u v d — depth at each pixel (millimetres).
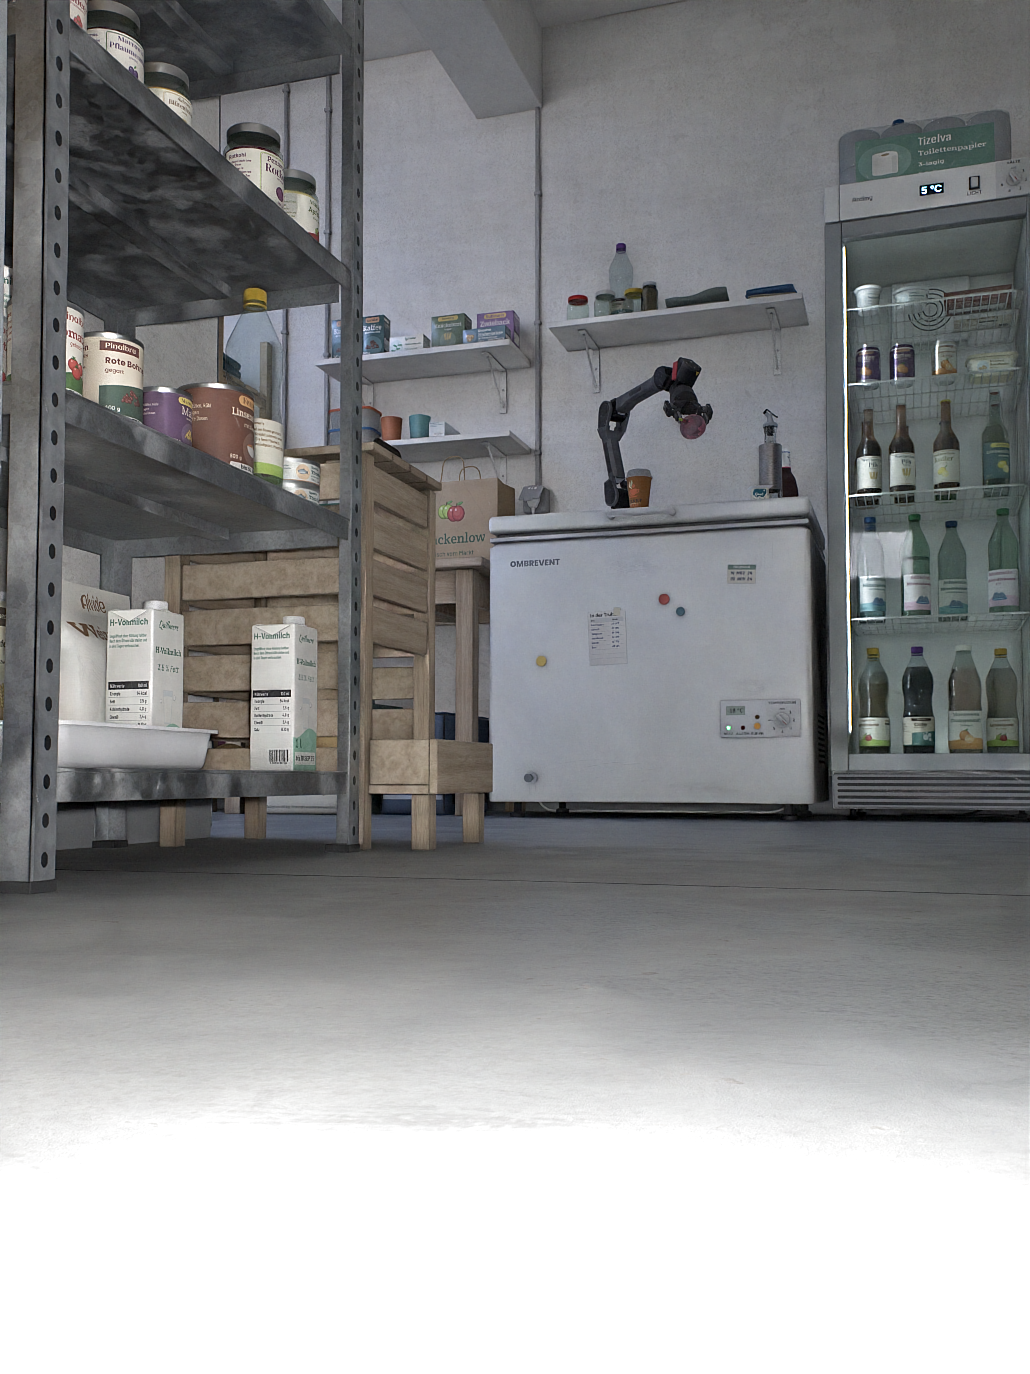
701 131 4241
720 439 4156
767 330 4132
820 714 3600
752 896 1184
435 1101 431
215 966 741
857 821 3314
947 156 3503
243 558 2302
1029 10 3949
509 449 4295
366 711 1968
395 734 2251
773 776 3358
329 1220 316
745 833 2560
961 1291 275
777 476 3560
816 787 3417
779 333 4113
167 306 2067
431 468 4465
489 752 2174
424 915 1015
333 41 1965
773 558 3394
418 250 4532
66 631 1770
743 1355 244
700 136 4241
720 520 3460
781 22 4182
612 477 4010
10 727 1228
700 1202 330
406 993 647
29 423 1243
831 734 3387
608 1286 276
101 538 2037
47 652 1240
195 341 2367
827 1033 548
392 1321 258
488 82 4257
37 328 1247
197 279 1919
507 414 4390
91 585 2054
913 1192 339
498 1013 592
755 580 3405
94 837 2014
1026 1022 577
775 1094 442
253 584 2040
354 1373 236
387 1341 249
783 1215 321
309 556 2325
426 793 1941
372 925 946
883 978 700
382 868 1547
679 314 3988
